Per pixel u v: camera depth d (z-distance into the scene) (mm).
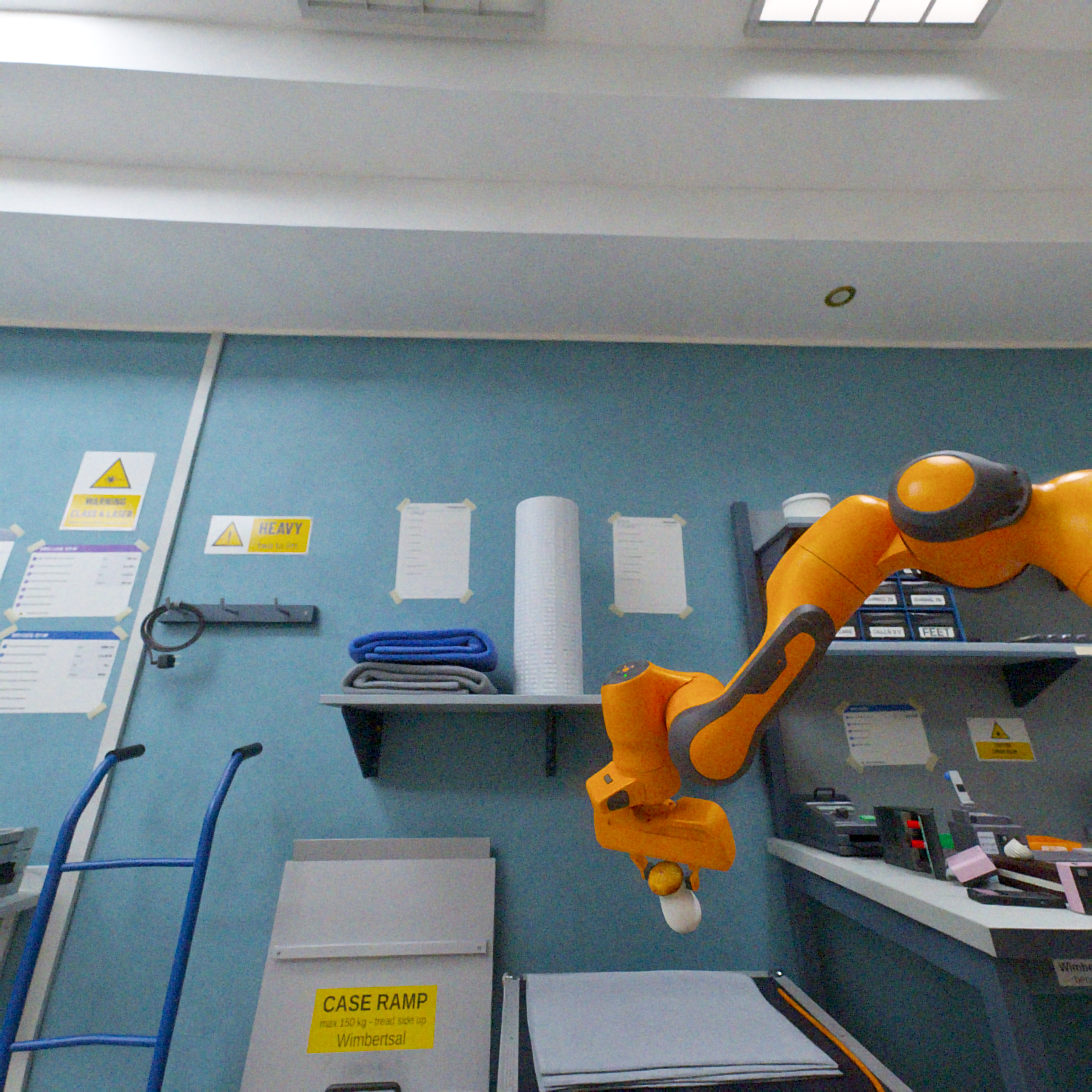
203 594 1574
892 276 1716
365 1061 1161
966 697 1512
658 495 1740
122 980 1256
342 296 1778
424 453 1764
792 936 1295
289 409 1804
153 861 1152
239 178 1591
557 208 1596
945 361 1972
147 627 1480
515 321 1888
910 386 1927
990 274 1717
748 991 1081
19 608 1541
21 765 1403
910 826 1018
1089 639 1374
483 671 1457
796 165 1592
